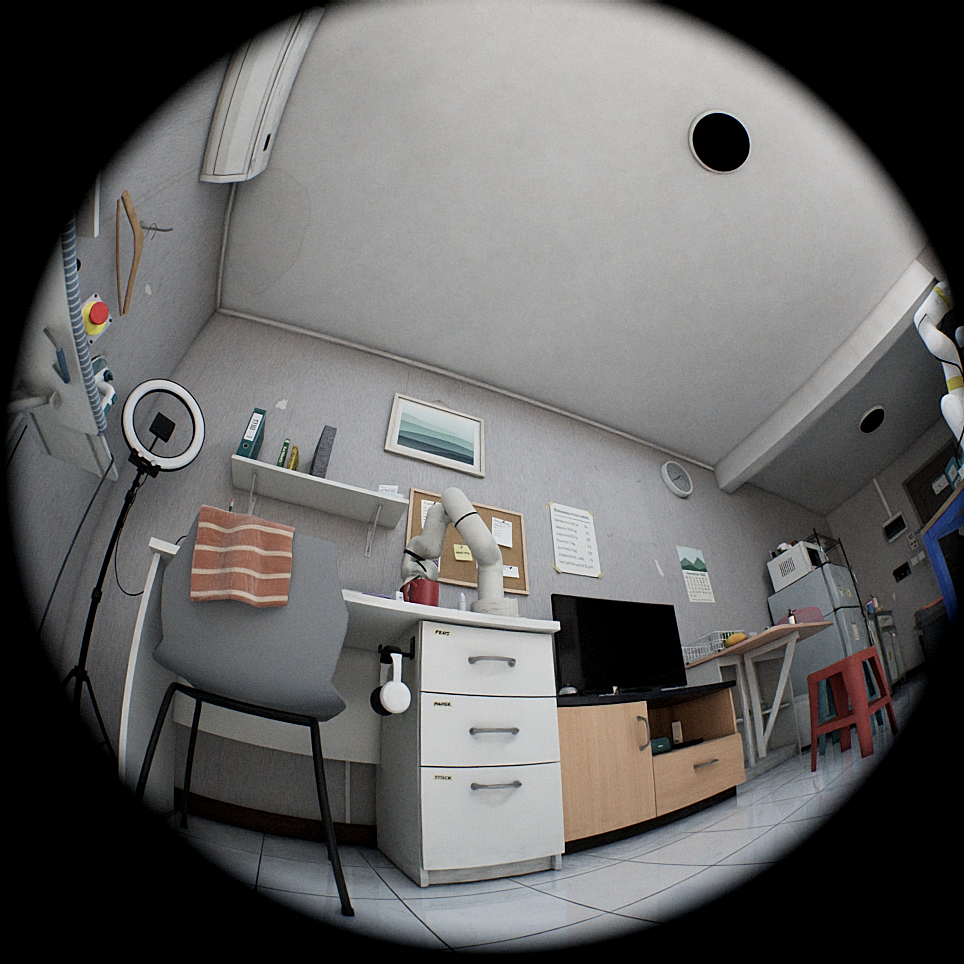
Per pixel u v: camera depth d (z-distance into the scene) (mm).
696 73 1133
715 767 1221
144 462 1135
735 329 2270
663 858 686
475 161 1569
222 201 1456
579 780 1039
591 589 2059
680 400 2744
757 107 1198
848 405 2746
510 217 1797
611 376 2583
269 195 1574
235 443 1656
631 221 1794
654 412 2832
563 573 2044
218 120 963
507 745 924
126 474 1312
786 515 3621
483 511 2041
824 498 3890
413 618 1053
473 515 1344
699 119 1304
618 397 2722
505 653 1083
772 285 2000
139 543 1212
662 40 1029
